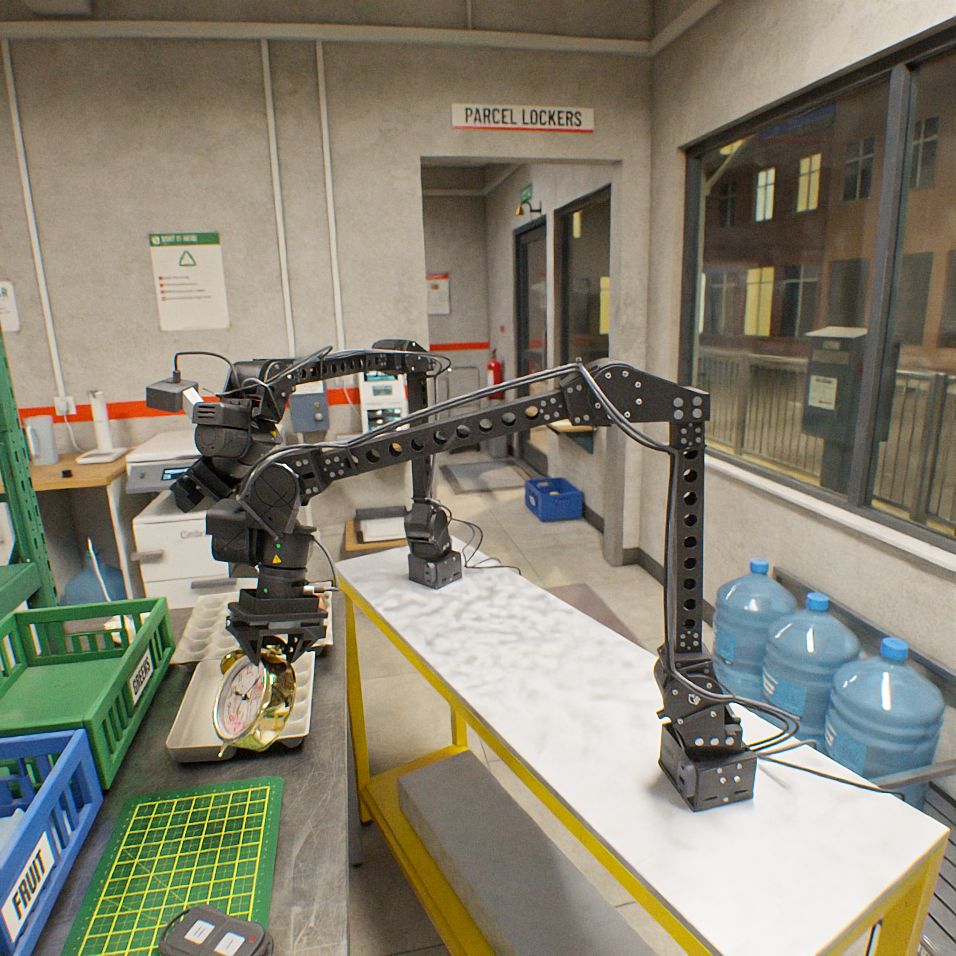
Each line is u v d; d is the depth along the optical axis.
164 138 2.622
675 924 0.661
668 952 1.409
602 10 2.840
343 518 3.198
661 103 2.905
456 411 7.054
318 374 1.027
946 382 3.614
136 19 2.490
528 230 5.322
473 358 6.944
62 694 1.093
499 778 1.988
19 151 2.510
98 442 2.712
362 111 2.752
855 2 1.758
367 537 2.932
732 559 2.667
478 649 1.187
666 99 2.858
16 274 2.634
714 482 2.759
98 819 0.826
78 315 2.725
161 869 0.745
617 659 1.137
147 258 2.726
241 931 0.644
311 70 2.670
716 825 0.759
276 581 0.748
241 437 0.864
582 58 2.877
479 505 4.794
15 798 0.842
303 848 0.778
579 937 1.205
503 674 1.103
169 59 2.552
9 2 2.382
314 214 2.819
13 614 1.150
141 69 2.540
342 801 0.856
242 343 2.895
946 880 1.436
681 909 0.651
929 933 1.309
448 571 1.464
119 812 0.839
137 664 1.026
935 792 1.707
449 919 1.358
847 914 0.632
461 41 2.723
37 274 2.638
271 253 2.824
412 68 2.747
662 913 0.678
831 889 0.663
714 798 0.782
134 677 1.006
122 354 2.801
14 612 1.156
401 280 2.967
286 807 0.846
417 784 1.632
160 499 2.700
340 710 1.058
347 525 3.120
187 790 0.876
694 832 0.750
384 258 2.927
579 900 1.285
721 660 2.179
